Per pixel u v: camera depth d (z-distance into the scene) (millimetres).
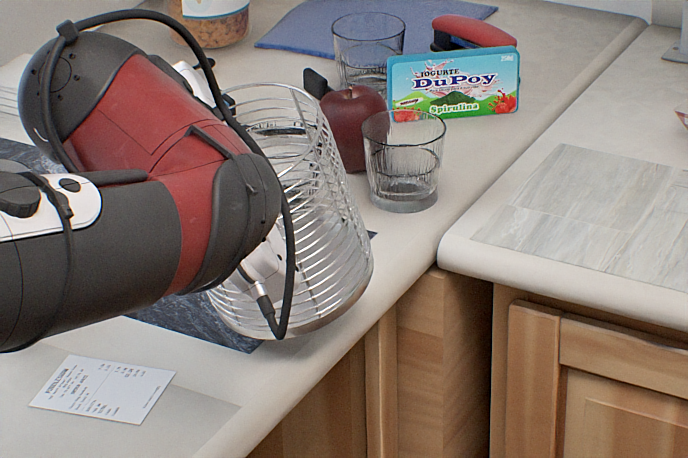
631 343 1555
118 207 869
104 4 2101
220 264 951
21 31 1964
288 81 1935
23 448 1317
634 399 1592
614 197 1659
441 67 1798
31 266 811
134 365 1415
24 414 1358
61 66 1012
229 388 1383
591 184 1685
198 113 1003
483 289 1714
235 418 1346
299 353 1427
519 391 1652
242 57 2002
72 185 855
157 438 1324
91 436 1328
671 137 1778
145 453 1306
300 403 1764
